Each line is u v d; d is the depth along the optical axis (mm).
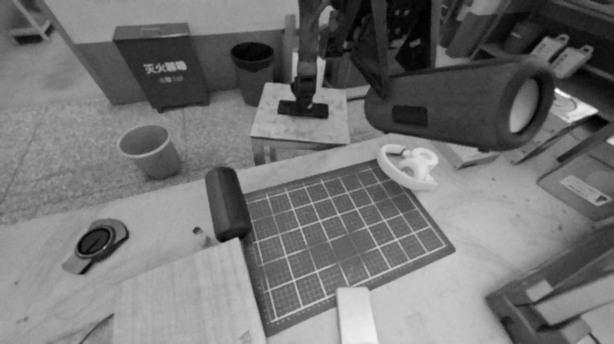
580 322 336
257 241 476
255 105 1926
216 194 459
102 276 418
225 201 447
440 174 632
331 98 865
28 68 2061
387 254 478
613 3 1859
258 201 535
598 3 1822
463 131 185
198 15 1571
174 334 320
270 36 1844
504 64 161
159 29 1404
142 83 1581
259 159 805
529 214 570
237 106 1934
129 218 490
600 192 535
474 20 2489
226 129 1750
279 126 745
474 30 2590
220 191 462
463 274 466
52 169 1415
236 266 382
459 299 437
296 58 1706
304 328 391
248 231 449
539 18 2609
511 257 496
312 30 361
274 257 458
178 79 1645
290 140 718
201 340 317
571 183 571
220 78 1965
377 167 628
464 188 607
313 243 482
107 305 391
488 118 164
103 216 488
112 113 1770
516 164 678
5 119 1650
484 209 570
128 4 1402
